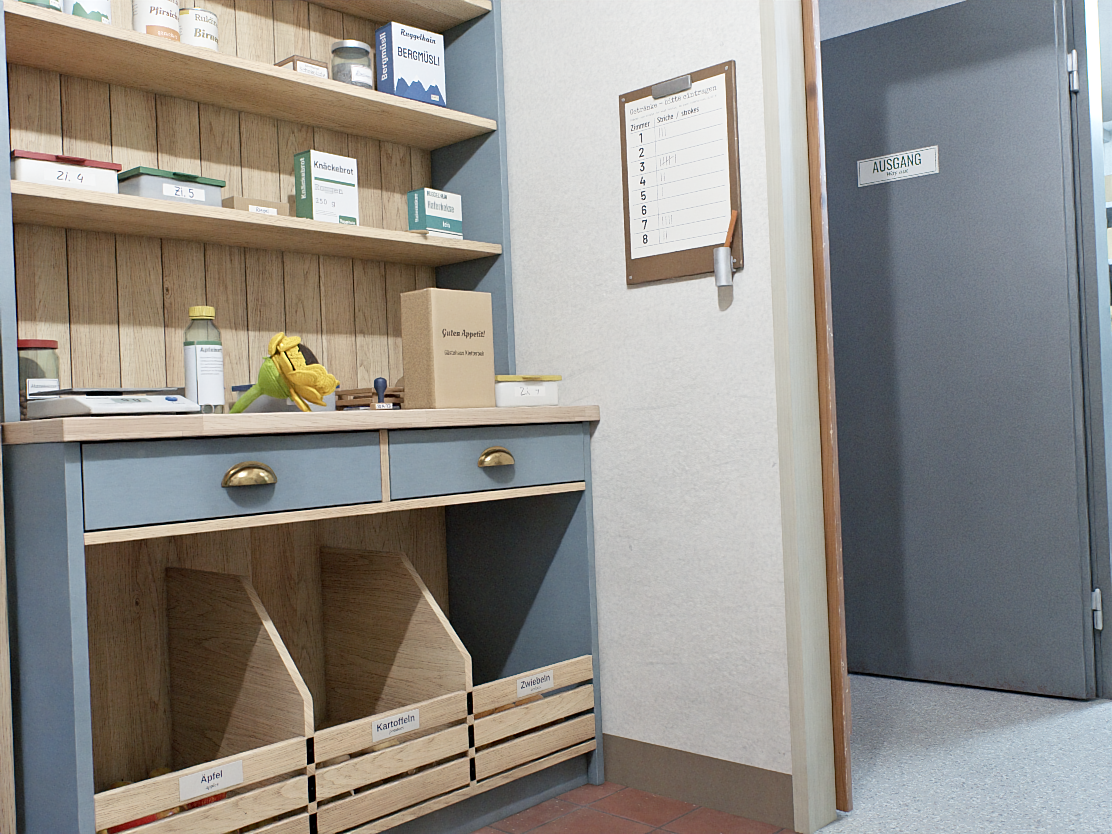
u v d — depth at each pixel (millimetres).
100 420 1565
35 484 1626
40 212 1889
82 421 1545
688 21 2206
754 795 2142
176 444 1676
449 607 2716
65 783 1576
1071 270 2891
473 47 2603
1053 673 2922
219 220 2024
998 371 2997
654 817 2180
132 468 1622
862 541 3262
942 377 3097
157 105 2185
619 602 2373
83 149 2070
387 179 2617
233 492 1745
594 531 2419
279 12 2406
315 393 2006
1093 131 2914
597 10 2375
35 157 1829
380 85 2498
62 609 1568
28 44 1885
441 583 2702
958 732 2665
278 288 2380
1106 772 2334
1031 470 2947
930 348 3117
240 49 2330
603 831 2117
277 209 2206
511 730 2192
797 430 2071
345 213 2321
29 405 1805
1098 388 2901
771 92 2071
